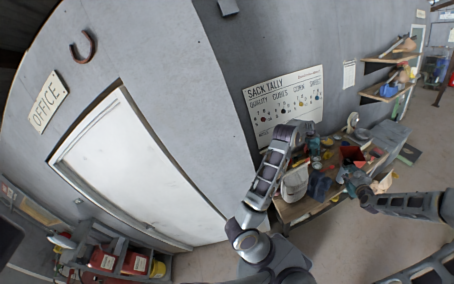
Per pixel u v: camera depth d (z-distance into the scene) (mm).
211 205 831
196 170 606
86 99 330
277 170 431
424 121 972
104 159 551
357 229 862
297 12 522
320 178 822
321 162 952
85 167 553
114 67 306
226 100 445
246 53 670
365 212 929
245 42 631
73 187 557
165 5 238
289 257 411
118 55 288
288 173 668
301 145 1172
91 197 635
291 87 810
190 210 911
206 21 535
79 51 235
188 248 1436
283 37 622
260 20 556
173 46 316
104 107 367
